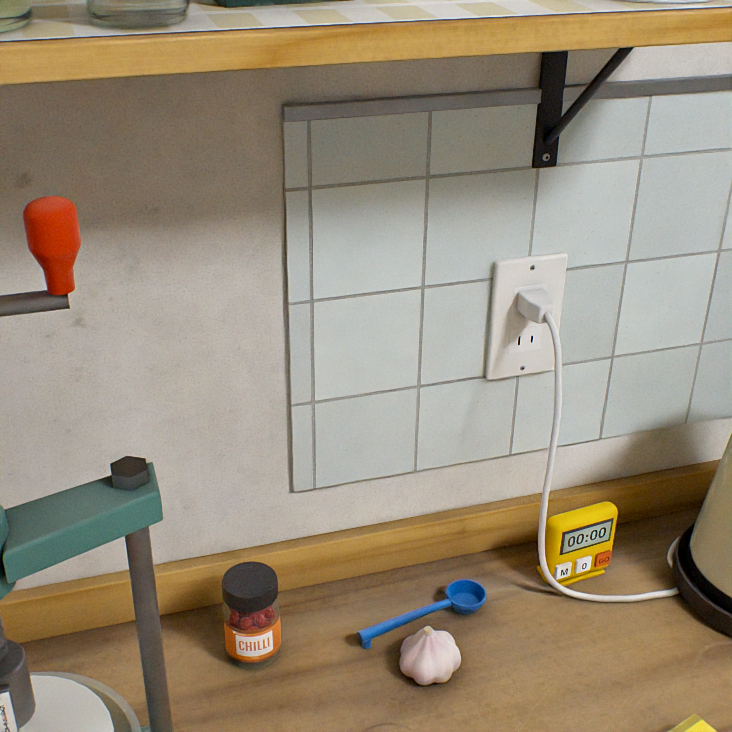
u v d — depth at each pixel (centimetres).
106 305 81.5
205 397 88.3
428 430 96.6
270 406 90.7
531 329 93.6
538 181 87.4
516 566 102.5
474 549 103.8
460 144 83.6
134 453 88.8
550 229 90.1
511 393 97.5
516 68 82.5
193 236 81.0
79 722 68.0
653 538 106.6
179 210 79.6
